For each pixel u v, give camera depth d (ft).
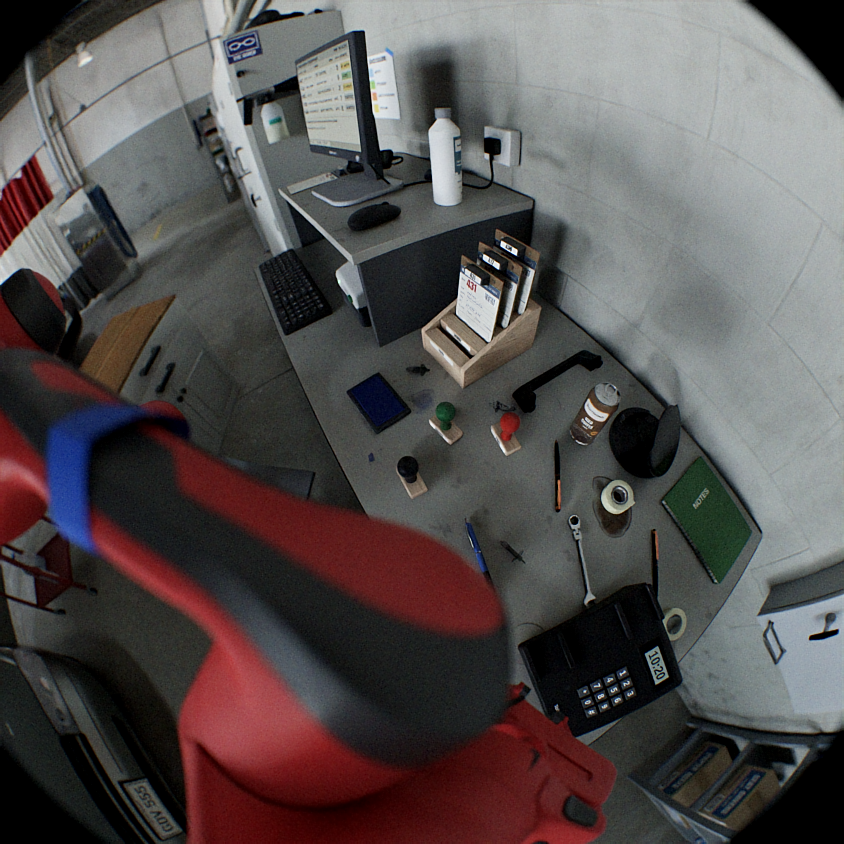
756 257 0.828
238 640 0.198
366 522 0.338
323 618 0.204
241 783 0.171
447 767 0.305
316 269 3.031
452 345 2.051
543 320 2.348
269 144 2.891
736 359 1.200
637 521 1.500
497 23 0.994
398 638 0.208
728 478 1.499
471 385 2.083
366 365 2.257
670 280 1.400
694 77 0.476
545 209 1.949
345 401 2.111
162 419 0.373
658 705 2.531
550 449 1.796
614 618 1.113
